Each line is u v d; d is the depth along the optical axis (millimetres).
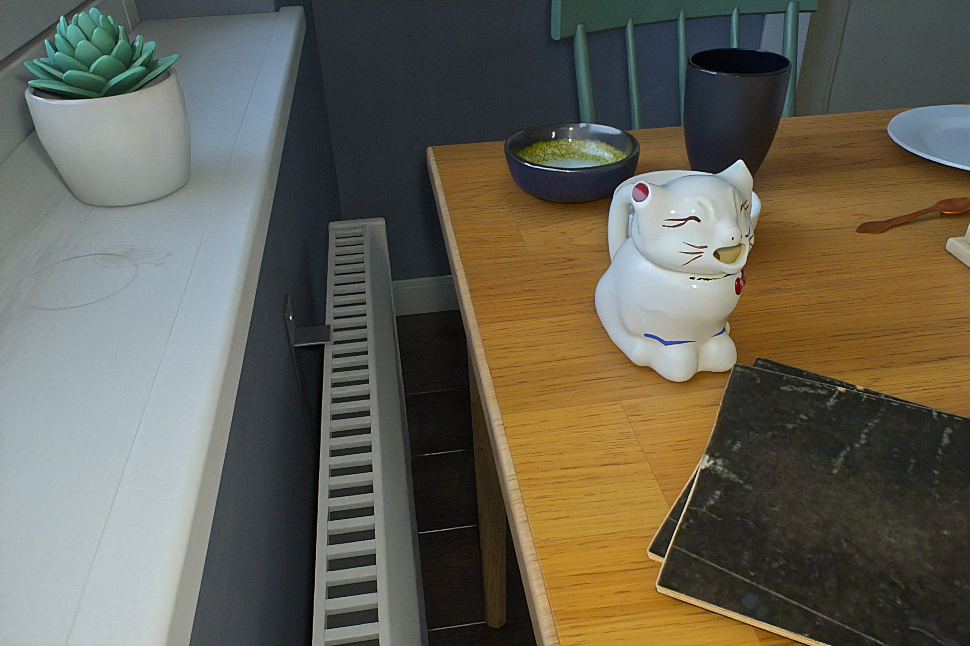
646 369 476
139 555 240
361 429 636
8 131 543
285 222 787
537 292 555
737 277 435
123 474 270
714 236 415
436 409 1603
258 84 658
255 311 571
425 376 1697
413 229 1796
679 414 440
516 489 397
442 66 1603
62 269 395
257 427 533
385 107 1632
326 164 1433
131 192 450
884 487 377
